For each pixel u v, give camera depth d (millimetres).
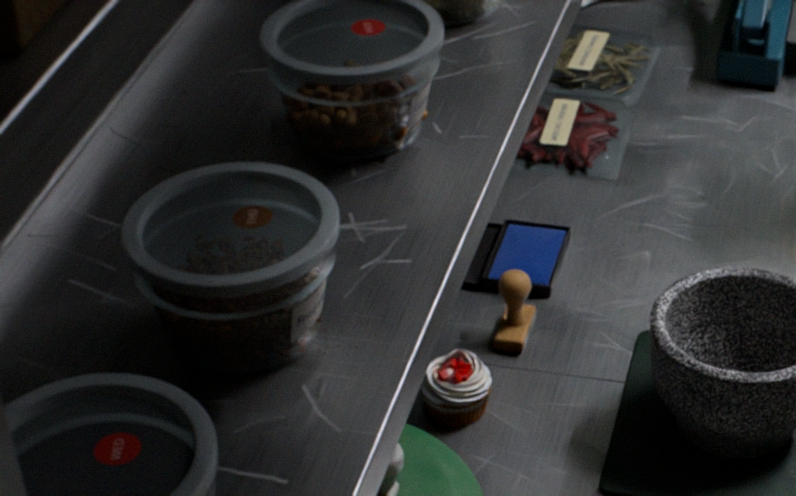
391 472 1179
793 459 1566
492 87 1156
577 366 1655
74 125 463
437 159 1080
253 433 866
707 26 2222
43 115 442
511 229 1802
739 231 1856
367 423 879
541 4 1257
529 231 1801
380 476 883
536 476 1529
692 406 1501
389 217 1026
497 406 1599
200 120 1098
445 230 1020
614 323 1712
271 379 900
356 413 885
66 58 451
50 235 986
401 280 978
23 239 981
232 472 842
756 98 2084
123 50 489
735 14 2122
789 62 2162
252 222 891
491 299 1727
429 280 980
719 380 1467
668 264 1798
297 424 874
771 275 1586
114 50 482
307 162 1067
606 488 1516
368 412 886
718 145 1991
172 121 1095
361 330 939
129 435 754
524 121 1155
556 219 1847
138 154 1061
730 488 1529
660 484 1526
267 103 1120
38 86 438
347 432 873
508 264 1752
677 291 1558
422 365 948
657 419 1594
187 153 1066
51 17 463
